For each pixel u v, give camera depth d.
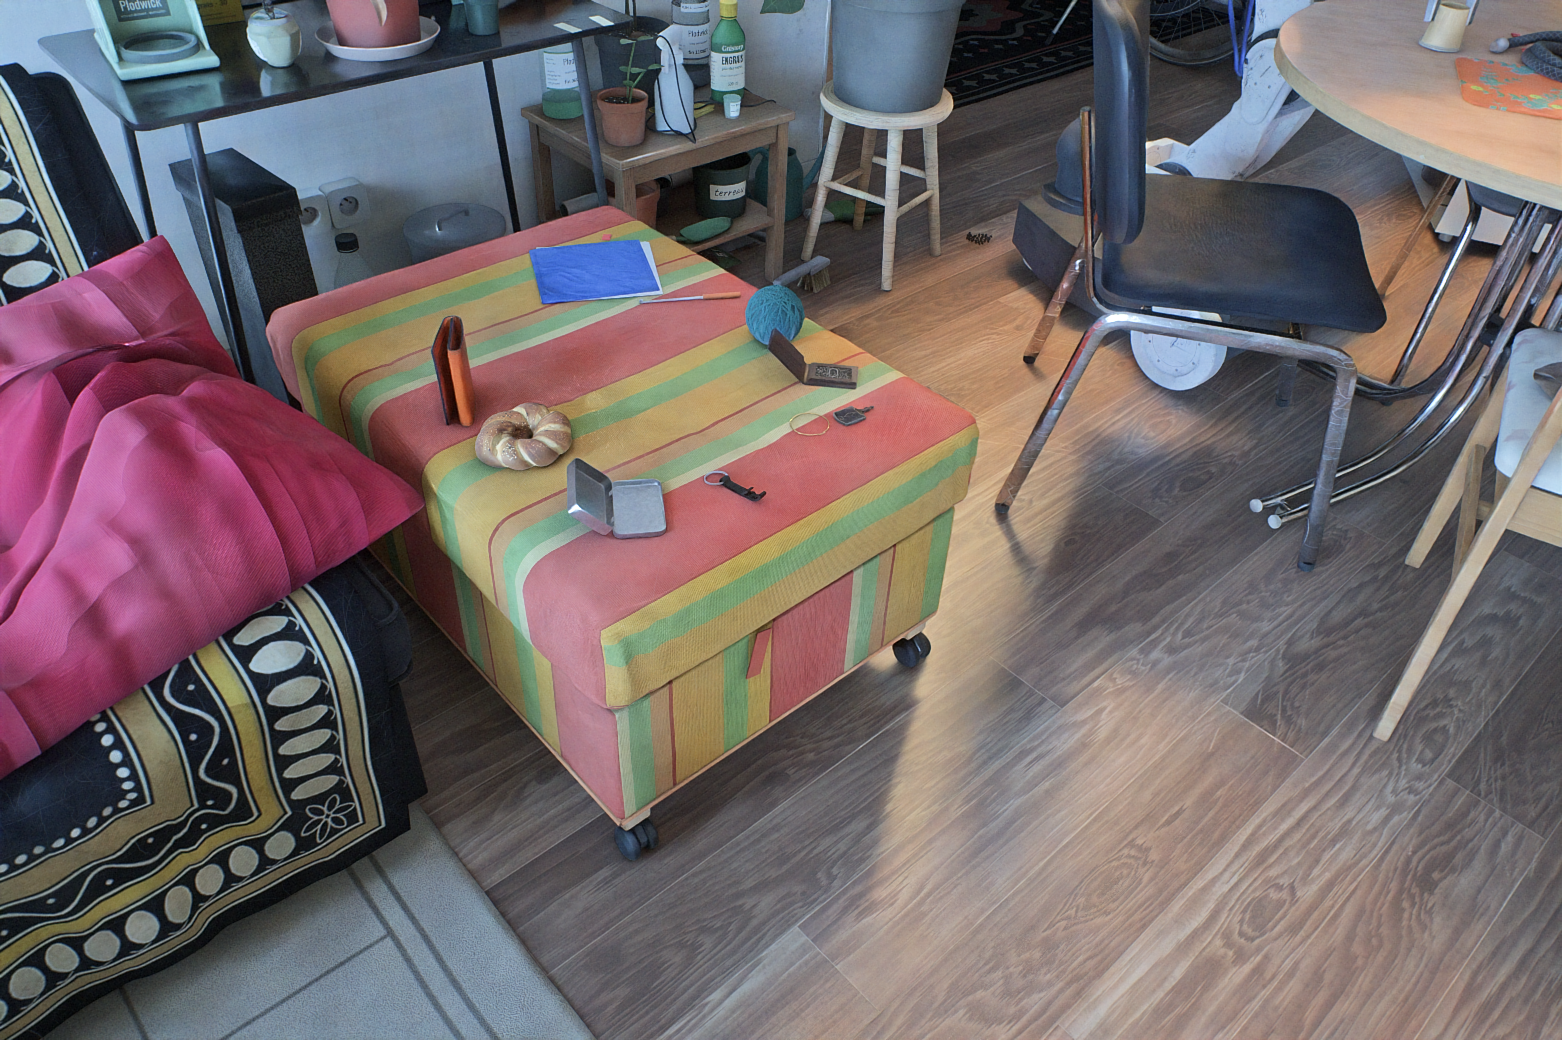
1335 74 1.674
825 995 1.304
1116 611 1.821
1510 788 1.574
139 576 1.071
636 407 1.430
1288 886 1.439
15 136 1.365
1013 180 3.156
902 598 1.565
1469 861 1.478
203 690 1.112
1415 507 2.066
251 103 1.491
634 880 1.410
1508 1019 1.311
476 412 1.397
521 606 1.228
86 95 1.821
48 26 1.739
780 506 1.280
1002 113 3.565
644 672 1.206
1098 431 2.215
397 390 1.428
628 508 1.264
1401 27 1.886
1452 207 2.832
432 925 1.347
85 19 1.768
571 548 1.210
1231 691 1.696
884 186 3.088
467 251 1.728
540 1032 1.253
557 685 1.329
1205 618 1.817
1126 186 1.627
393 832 1.378
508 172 2.257
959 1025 1.283
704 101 2.386
